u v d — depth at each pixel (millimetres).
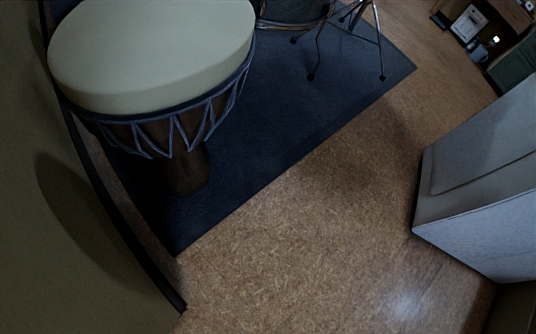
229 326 544
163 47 185
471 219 540
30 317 86
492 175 479
